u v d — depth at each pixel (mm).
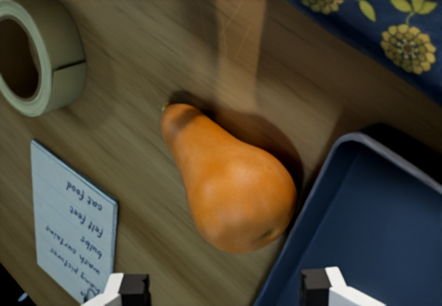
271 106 323
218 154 306
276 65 310
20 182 588
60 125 488
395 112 272
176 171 403
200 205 299
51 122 497
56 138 501
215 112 355
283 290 366
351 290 179
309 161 319
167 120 345
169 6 348
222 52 333
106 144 450
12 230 653
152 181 427
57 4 419
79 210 509
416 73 213
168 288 468
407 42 212
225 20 322
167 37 359
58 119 487
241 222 289
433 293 290
